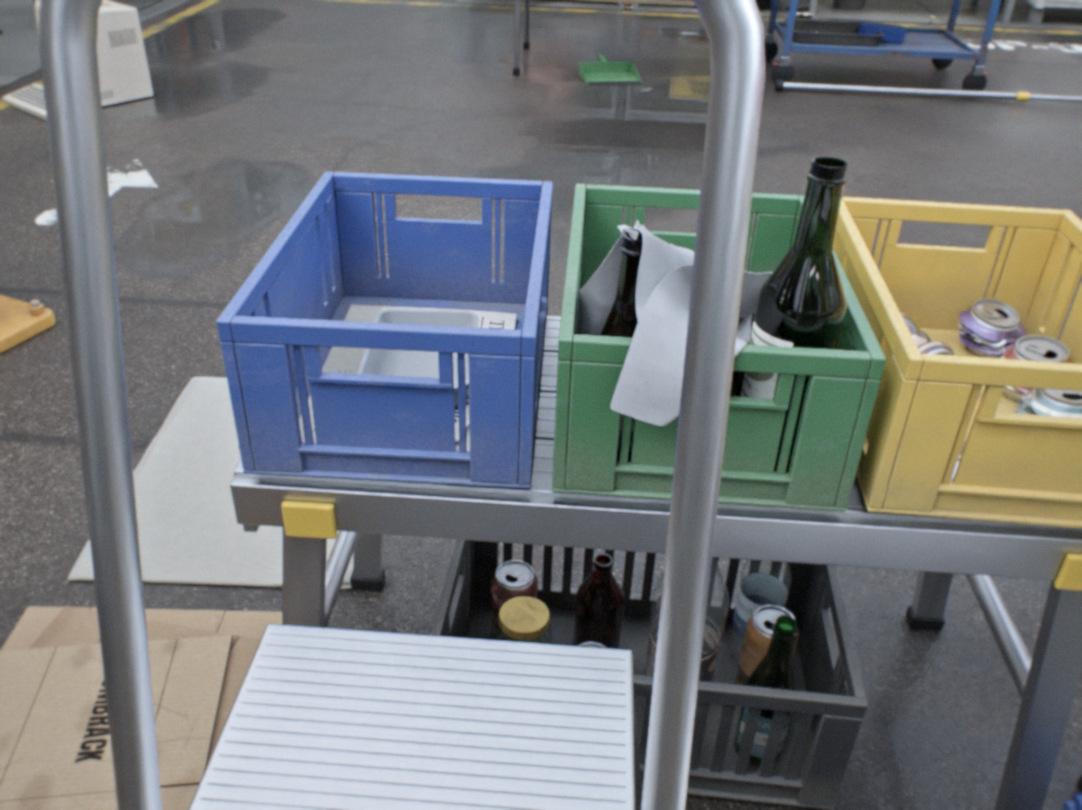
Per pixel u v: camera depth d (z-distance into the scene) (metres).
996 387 0.779
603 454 0.839
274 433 0.849
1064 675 0.964
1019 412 0.960
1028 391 0.997
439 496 0.880
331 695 0.679
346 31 4.810
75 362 0.464
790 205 1.083
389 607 1.415
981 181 3.138
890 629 1.407
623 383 0.778
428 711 0.670
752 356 0.775
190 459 1.698
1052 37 5.225
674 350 0.770
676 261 0.821
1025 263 1.099
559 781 0.626
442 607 1.143
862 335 0.802
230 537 1.526
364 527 0.904
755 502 0.857
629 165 3.169
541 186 1.094
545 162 3.169
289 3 5.396
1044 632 0.952
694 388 0.451
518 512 0.880
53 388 1.898
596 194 1.092
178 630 1.344
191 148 3.182
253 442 0.856
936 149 3.422
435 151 3.232
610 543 0.893
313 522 0.894
